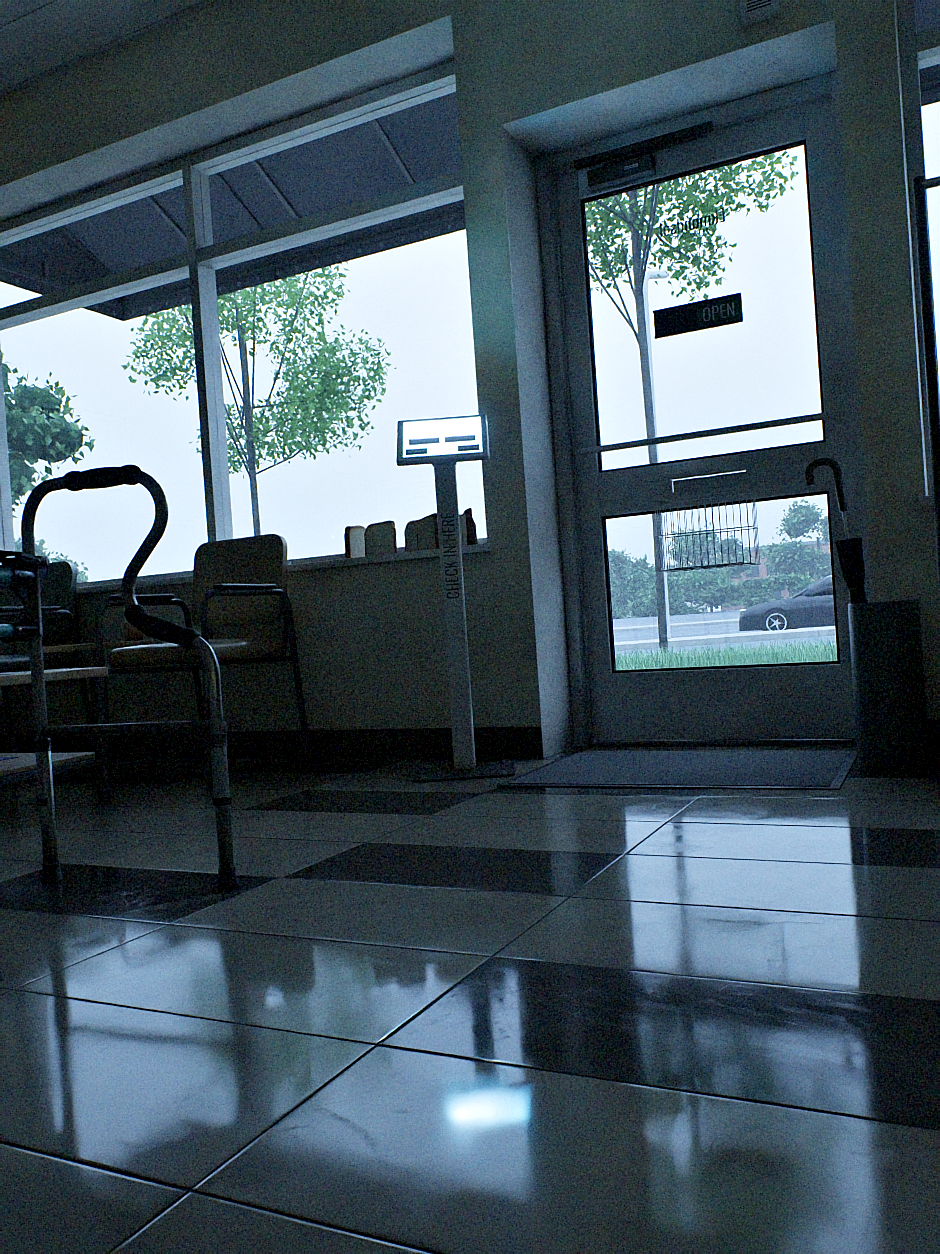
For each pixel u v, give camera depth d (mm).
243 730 3950
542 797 2631
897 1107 910
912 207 3034
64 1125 985
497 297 3390
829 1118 899
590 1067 1034
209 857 2172
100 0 3837
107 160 4289
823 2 2894
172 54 3988
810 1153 844
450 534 3177
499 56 3355
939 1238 722
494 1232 764
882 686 2646
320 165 5191
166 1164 898
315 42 3682
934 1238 722
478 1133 915
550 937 1466
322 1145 912
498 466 3411
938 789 2379
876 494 2877
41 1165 911
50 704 4434
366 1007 1241
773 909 1528
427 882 1831
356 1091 1015
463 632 3179
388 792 2882
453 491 3176
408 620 3593
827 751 3060
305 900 1763
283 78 3752
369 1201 817
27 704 4500
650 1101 953
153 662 3350
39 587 2046
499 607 3428
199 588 3818
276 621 3659
